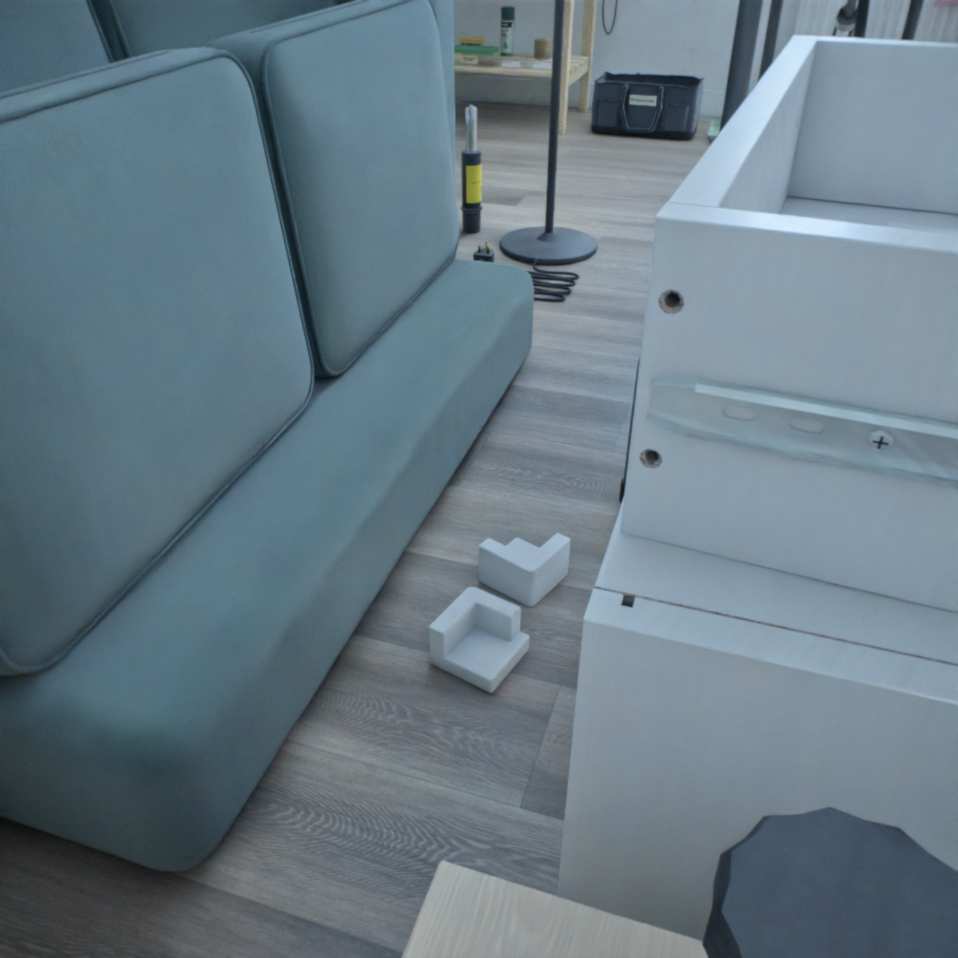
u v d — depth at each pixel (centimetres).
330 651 95.2
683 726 29.1
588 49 328.0
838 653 26.6
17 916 76.6
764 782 29.3
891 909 11.8
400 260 128.4
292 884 79.1
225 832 80.5
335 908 77.2
